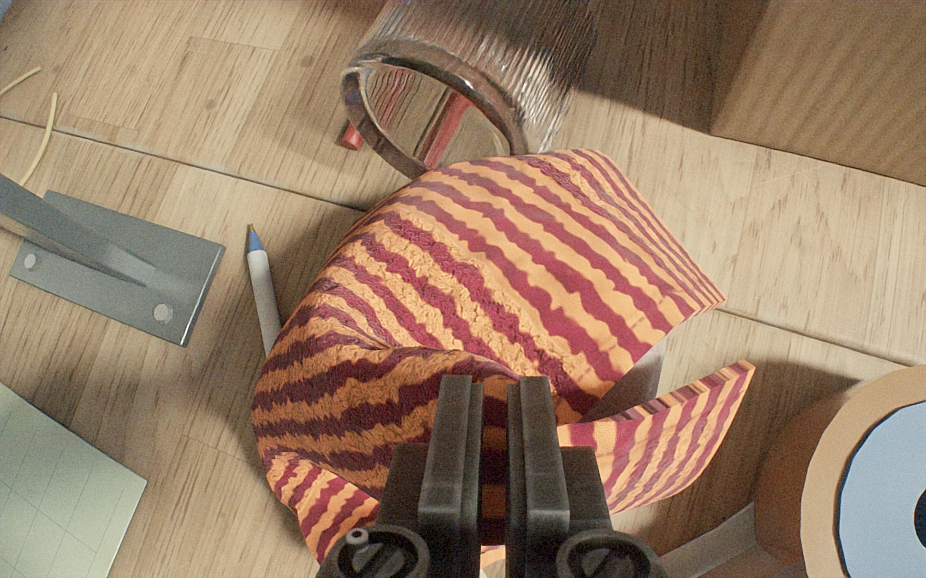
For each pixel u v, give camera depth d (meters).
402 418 0.137
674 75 0.287
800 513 0.183
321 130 0.305
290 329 0.187
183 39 0.337
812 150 0.260
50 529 0.265
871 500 0.178
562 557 0.070
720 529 0.229
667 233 0.214
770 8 0.193
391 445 0.142
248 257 0.283
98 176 0.319
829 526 0.180
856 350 0.244
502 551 0.201
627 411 0.137
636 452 0.140
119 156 0.320
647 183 0.274
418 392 0.133
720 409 0.156
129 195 0.312
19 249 0.314
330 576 0.068
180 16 0.342
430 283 0.178
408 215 0.191
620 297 0.171
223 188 0.304
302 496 0.235
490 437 0.111
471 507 0.079
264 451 0.236
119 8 0.353
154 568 0.256
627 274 0.176
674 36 0.293
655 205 0.271
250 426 0.268
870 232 0.253
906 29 0.179
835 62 0.205
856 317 0.245
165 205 0.307
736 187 0.268
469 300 0.175
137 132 0.323
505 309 0.172
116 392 0.282
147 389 0.280
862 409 0.188
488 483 0.109
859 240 0.253
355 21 0.322
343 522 0.228
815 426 0.200
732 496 0.233
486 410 0.113
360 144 0.300
